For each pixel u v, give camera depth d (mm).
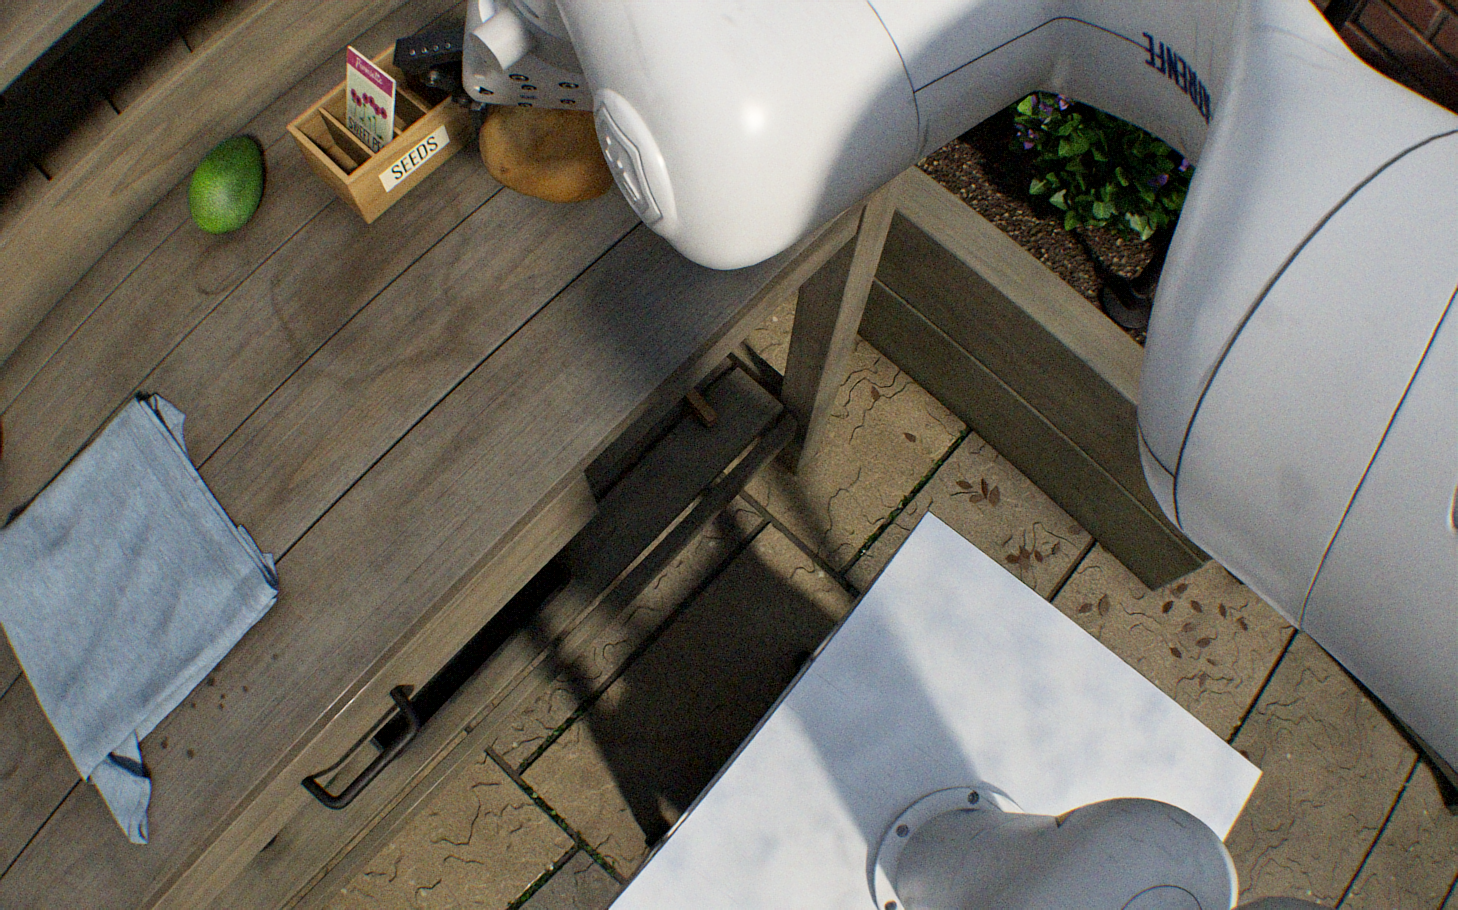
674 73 183
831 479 1558
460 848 1352
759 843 595
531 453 659
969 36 195
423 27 809
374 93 673
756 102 183
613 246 721
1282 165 93
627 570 1507
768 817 601
